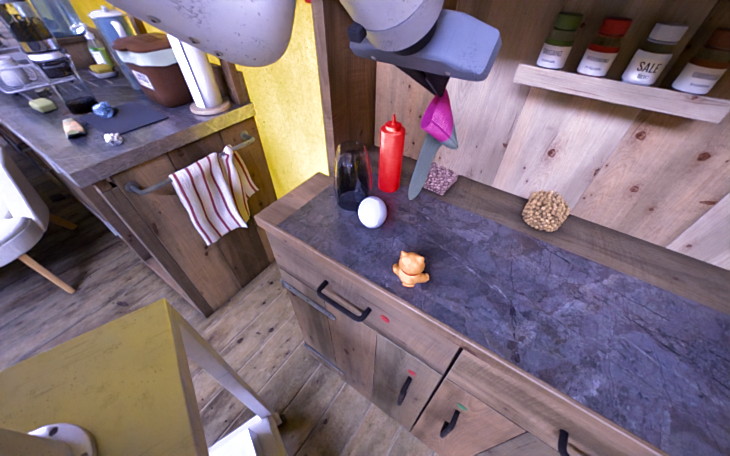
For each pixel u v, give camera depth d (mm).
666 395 394
